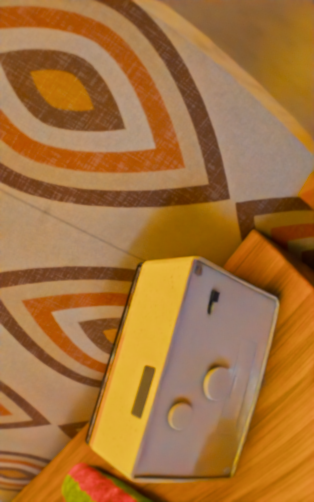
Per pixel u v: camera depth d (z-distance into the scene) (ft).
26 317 0.806
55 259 0.757
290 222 0.899
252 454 0.590
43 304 0.802
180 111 0.679
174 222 0.798
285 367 0.631
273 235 0.903
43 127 0.618
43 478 1.130
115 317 0.882
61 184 0.682
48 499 1.043
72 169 0.674
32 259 0.740
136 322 0.633
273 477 0.531
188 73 0.645
